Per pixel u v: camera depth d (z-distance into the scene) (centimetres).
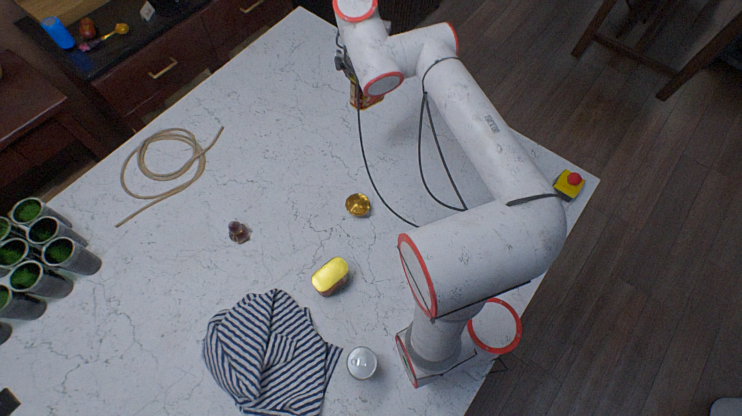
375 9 68.5
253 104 136.3
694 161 218.6
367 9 68.2
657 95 236.2
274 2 168.4
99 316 104.4
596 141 223.1
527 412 162.8
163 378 98.2
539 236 48.0
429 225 50.7
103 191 120.4
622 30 254.3
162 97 150.6
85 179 122.1
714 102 237.3
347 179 124.1
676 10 272.3
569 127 227.1
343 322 105.0
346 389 98.0
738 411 152.5
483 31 260.0
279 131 131.6
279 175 124.2
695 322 180.3
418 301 54.0
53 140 136.3
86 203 118.6
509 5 271.6
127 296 106.8
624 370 170.7
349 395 97.4
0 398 94.7
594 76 244.6
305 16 156.0
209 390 97.3
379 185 123.4
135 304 105.9
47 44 130.5
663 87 233.5
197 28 145.3
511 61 248.7
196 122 132.4
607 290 185.8
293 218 117.9
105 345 101.3
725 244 197.4
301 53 147.3
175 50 143.3
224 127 131.8
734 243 197.8
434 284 45.6
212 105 135.7
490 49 252.9
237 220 117.2
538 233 48.1
